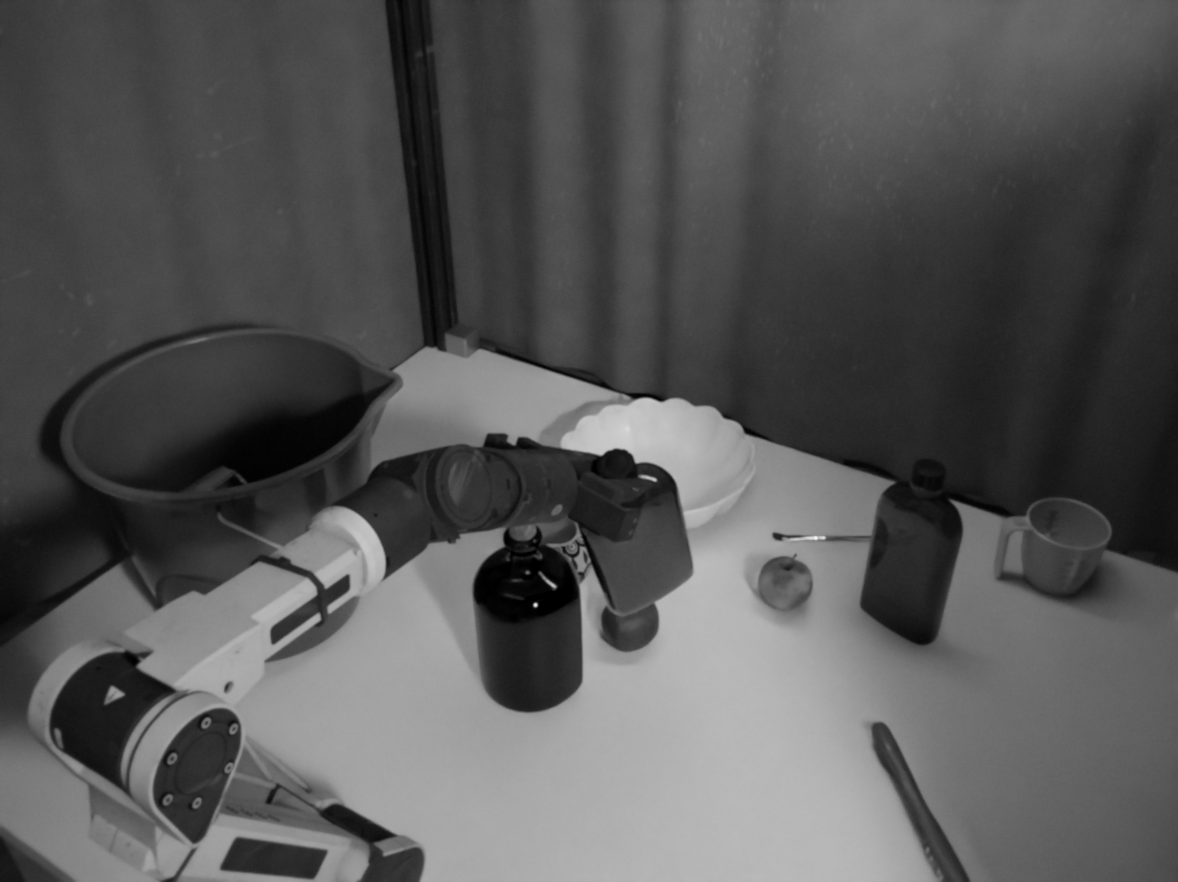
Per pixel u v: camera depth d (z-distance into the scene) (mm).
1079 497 1320
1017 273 1226
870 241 1295
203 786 558
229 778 577
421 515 704
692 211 1405
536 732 1106
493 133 1524
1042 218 1182
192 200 1281
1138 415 1221
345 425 1237
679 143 1362
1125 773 1054
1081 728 1099
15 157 1077
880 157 1238
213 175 1292
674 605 1251
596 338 1614
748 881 967
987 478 1385
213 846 613
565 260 1569
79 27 1093
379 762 1078
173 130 1228
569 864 984
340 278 1541
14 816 1032
